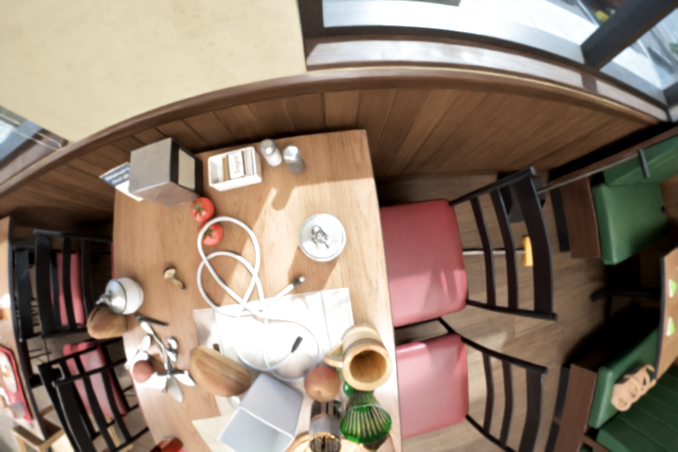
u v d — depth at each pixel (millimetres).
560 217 1268
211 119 544
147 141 558
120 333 461
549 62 439
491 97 557
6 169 384
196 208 512
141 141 552
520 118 666
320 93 522
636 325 1018
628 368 733
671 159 516
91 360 707
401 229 813
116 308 438
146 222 547
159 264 533
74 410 401
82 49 212
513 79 468
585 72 446
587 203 1027
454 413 719
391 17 408
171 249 539
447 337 777
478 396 1164
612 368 760
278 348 512
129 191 406
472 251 1256
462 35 421
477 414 1145
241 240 545
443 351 757
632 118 521
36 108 255
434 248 805
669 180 835
